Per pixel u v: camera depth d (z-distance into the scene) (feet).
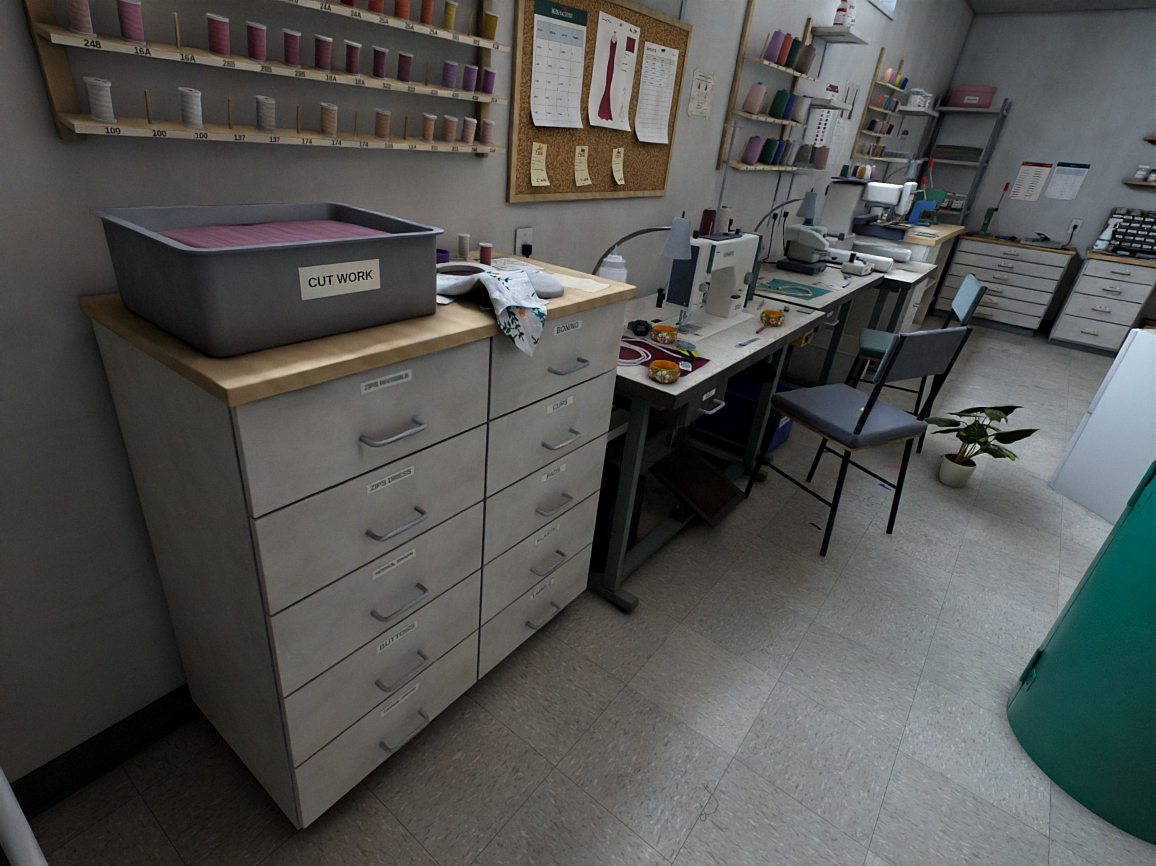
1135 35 15.579
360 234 3.268
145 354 2.864
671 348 5.796
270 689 3.261
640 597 6.290
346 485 3.033
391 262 3.080
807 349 12.392
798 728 5.063
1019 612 6.662
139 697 4.283
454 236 5.075
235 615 3.246
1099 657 4.518
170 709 4.498
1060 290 17.900
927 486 9.022
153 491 3.478
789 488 8.587
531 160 5.421
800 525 7.772
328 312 2.896
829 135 11.446
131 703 4.252
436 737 4.683
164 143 3.278
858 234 12.348
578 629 5.811
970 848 4.334
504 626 4.824
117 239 2.808
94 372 3.387
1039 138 17.198
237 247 2.462
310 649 3.231
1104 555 4.639
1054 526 8.345
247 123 3.558
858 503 8.397
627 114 6.286
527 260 5.002
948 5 14.819
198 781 4.241
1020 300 18.361
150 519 3.699
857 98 11.952
